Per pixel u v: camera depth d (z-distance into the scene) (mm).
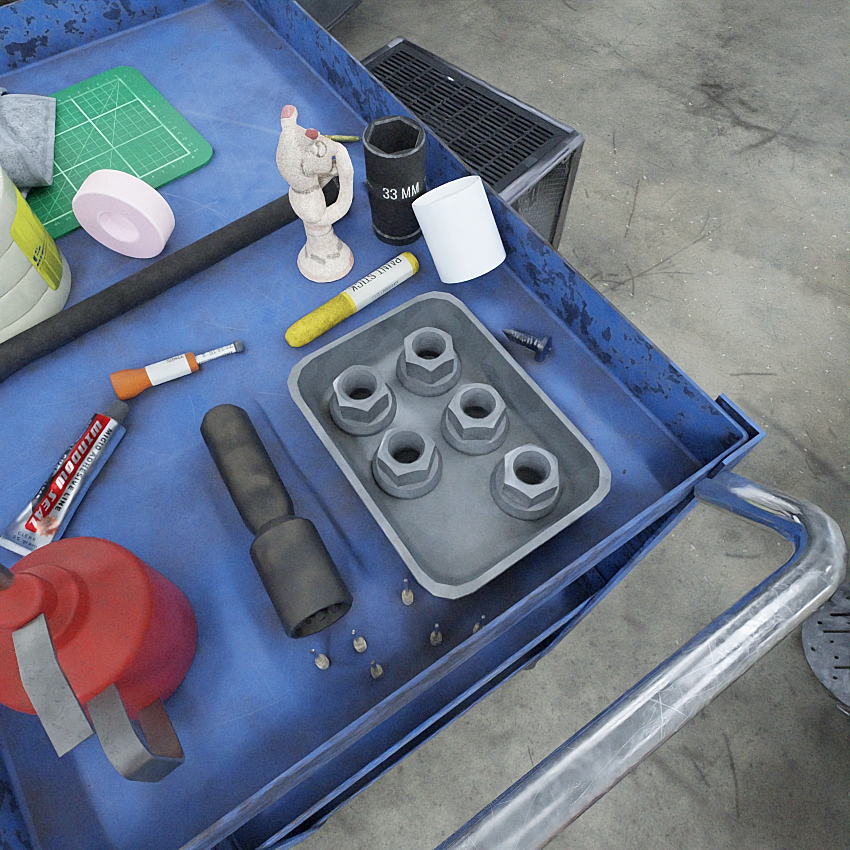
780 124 1846
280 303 508
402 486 418
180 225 548
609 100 1902
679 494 385
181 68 651
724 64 1980
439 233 467
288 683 375
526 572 405
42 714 254
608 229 1658
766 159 1778
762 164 1768
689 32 2059
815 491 1312
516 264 510
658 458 442
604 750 272
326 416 454
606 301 436
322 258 505
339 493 431
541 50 2020
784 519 345
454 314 467
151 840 339
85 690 300
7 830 325
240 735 362
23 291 463
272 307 506
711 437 415
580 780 267
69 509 414
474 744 1098
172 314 503
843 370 1450
